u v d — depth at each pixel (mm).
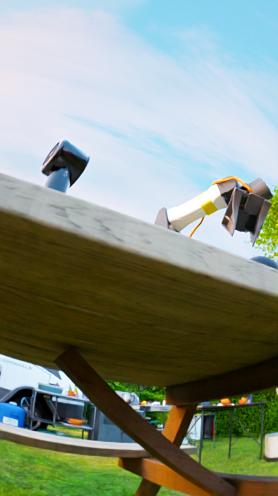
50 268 251
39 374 3615
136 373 655
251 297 272
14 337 491
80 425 2948
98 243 215
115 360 540
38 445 686
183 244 249
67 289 283
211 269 247
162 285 260
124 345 437
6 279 281
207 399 643
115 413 424
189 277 245
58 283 274
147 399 7584
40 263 246
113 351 477
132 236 229
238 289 259
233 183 747
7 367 3454
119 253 223
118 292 278
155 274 245
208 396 645
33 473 1205
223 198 795
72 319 356
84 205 226
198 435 3413
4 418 2573
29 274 266
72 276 260
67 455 2149
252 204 634
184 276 244
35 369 3633
